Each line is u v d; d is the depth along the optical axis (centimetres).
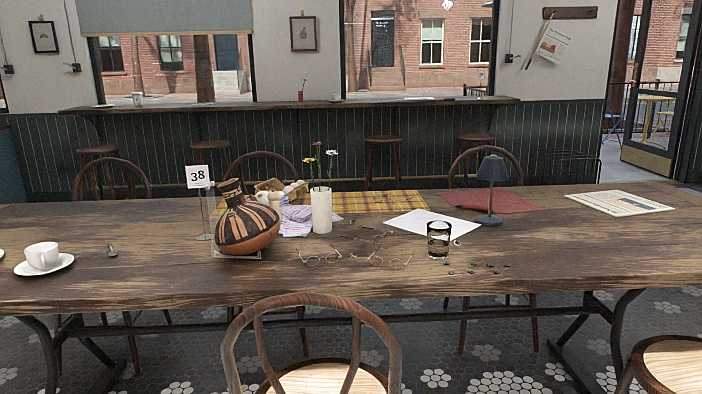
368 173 404.3
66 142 443.1
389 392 100.7
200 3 412.1
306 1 418.7
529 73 447.1
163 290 122.3
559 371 203.6
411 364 210.3
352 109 447.9
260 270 132.7
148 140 446.5
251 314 90.6
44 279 130.0
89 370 210.9
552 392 191.1
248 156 228.2
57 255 135.7
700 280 127.2
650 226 159.6
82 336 170.7
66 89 429.7
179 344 228.8
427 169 468.9
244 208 136.3
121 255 145.0
